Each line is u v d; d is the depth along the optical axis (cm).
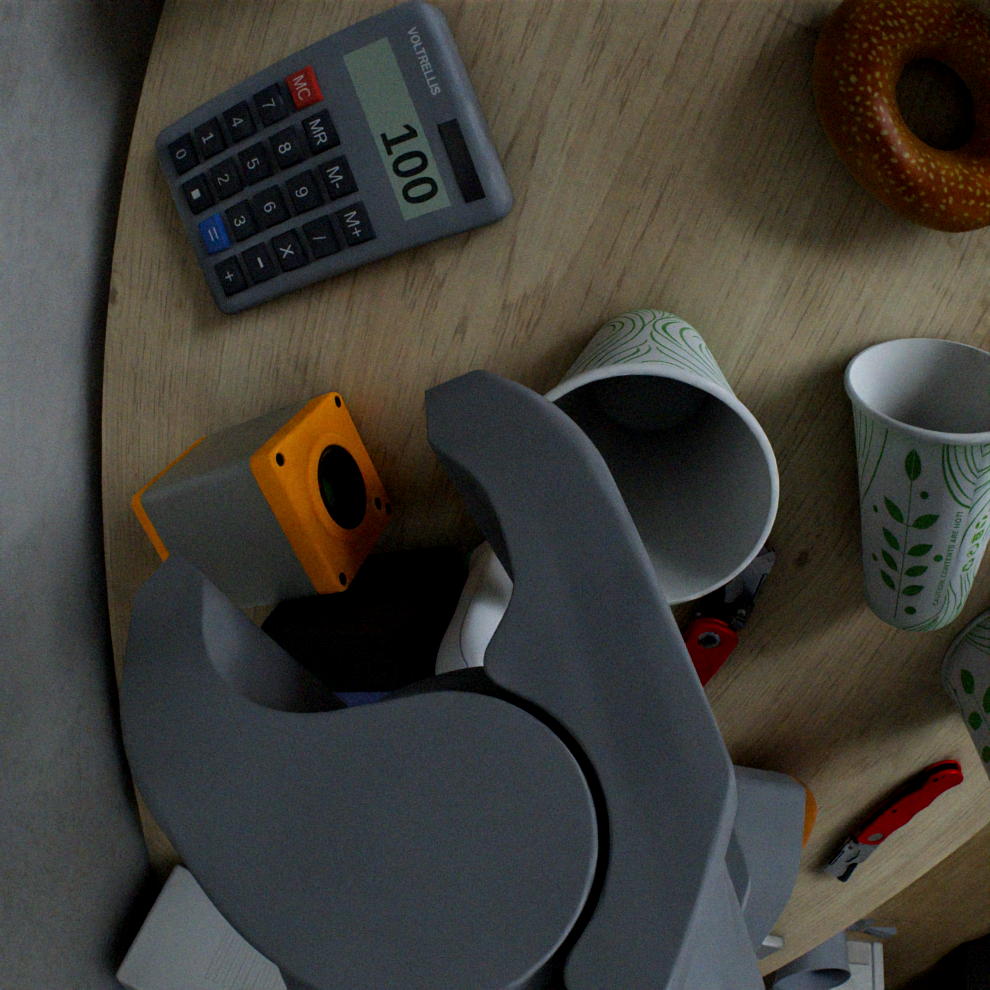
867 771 38.8
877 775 38.8
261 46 24.8
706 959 6.7
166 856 76.2
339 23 23.8
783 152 23.2
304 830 8.1
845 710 36.5
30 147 24.4
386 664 28.2
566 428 11.5
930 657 33.4
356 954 6.8
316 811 8.2
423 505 35.3
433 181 25.2
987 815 39.2
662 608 8.5
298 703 13.7
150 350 34.1
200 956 65.4
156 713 10.4
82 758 53.9
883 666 34.4
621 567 9.1
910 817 38.8
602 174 25.5
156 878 82.8
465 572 31.9
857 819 41.4
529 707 8.6
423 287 29.6
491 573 28.2
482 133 24.2
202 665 10.7
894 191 20.2
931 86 19.8
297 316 31.4
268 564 30.1
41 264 29.6
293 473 28.4
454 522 35.5
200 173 27.1
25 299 29.6
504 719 8.3
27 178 25.3
